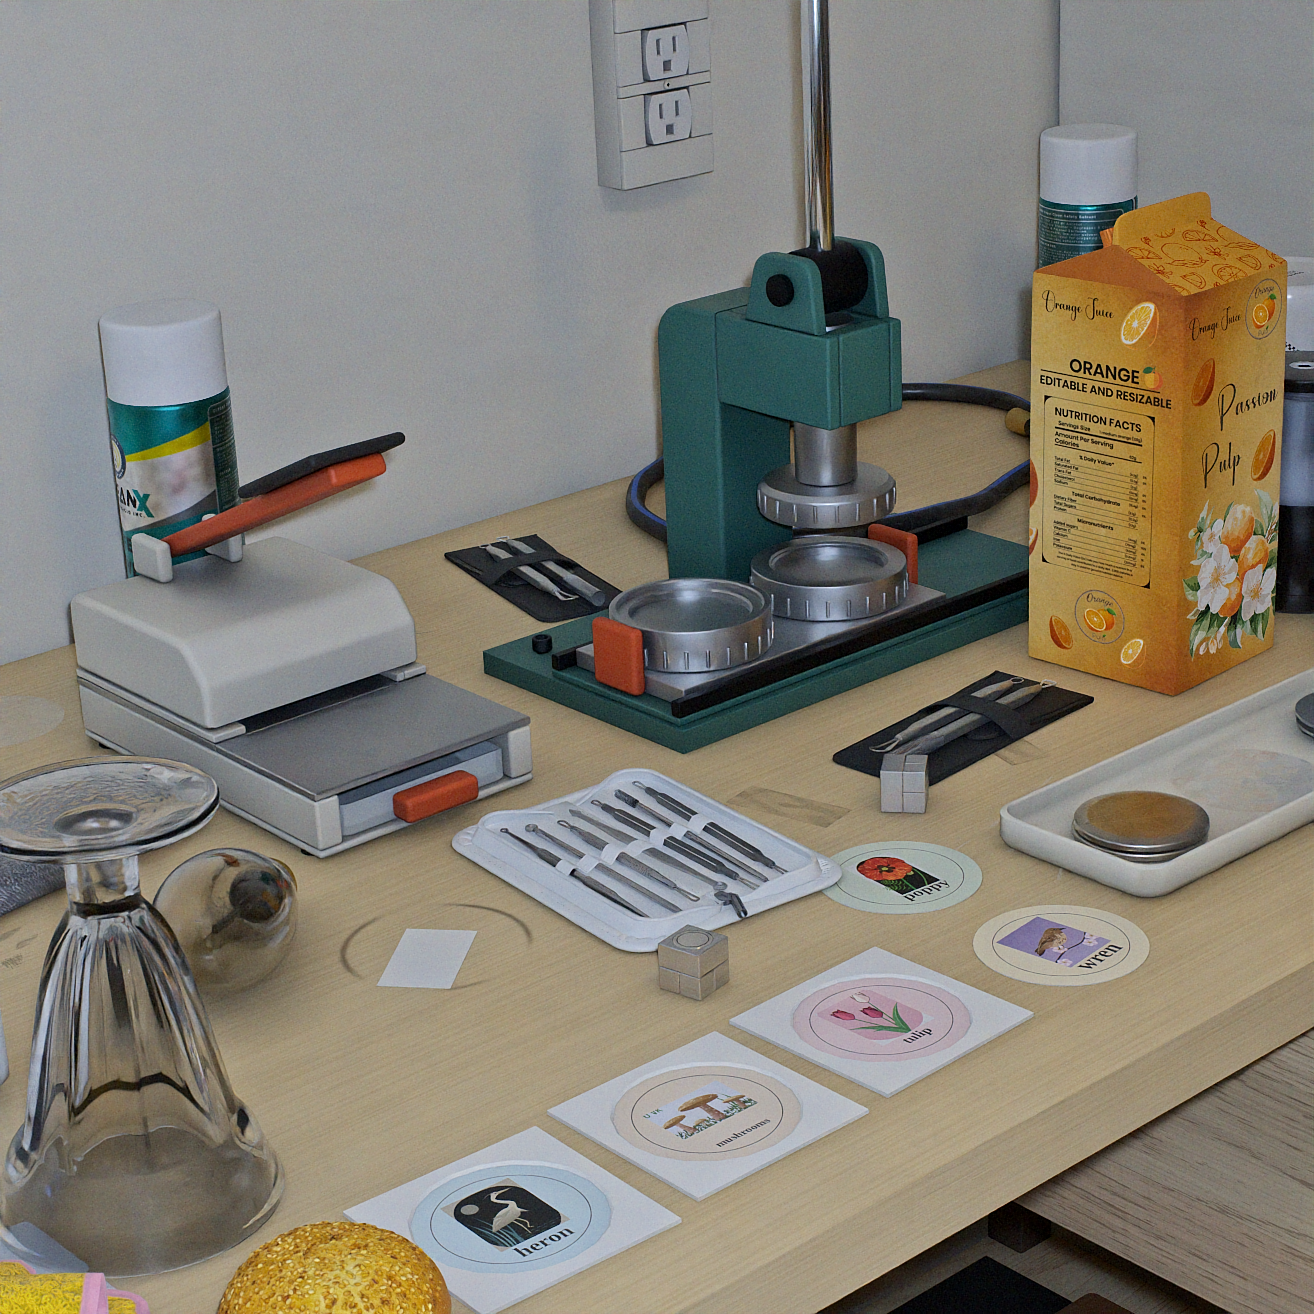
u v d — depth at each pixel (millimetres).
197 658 1237
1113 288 1284
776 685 1327
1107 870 1132
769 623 1337
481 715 1257
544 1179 946
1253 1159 1245
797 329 1335
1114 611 1338
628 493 1638
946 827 1201
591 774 1273
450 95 1556
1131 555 1321
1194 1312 1980
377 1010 1067
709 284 1724
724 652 1315
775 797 1239
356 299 1548
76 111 1403
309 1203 939
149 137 1435
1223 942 1088
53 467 1445
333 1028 1055
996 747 1277
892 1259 937
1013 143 1878
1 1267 855
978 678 1363
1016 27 1852
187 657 1237
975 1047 1017
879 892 1143
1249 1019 1049
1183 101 1801
